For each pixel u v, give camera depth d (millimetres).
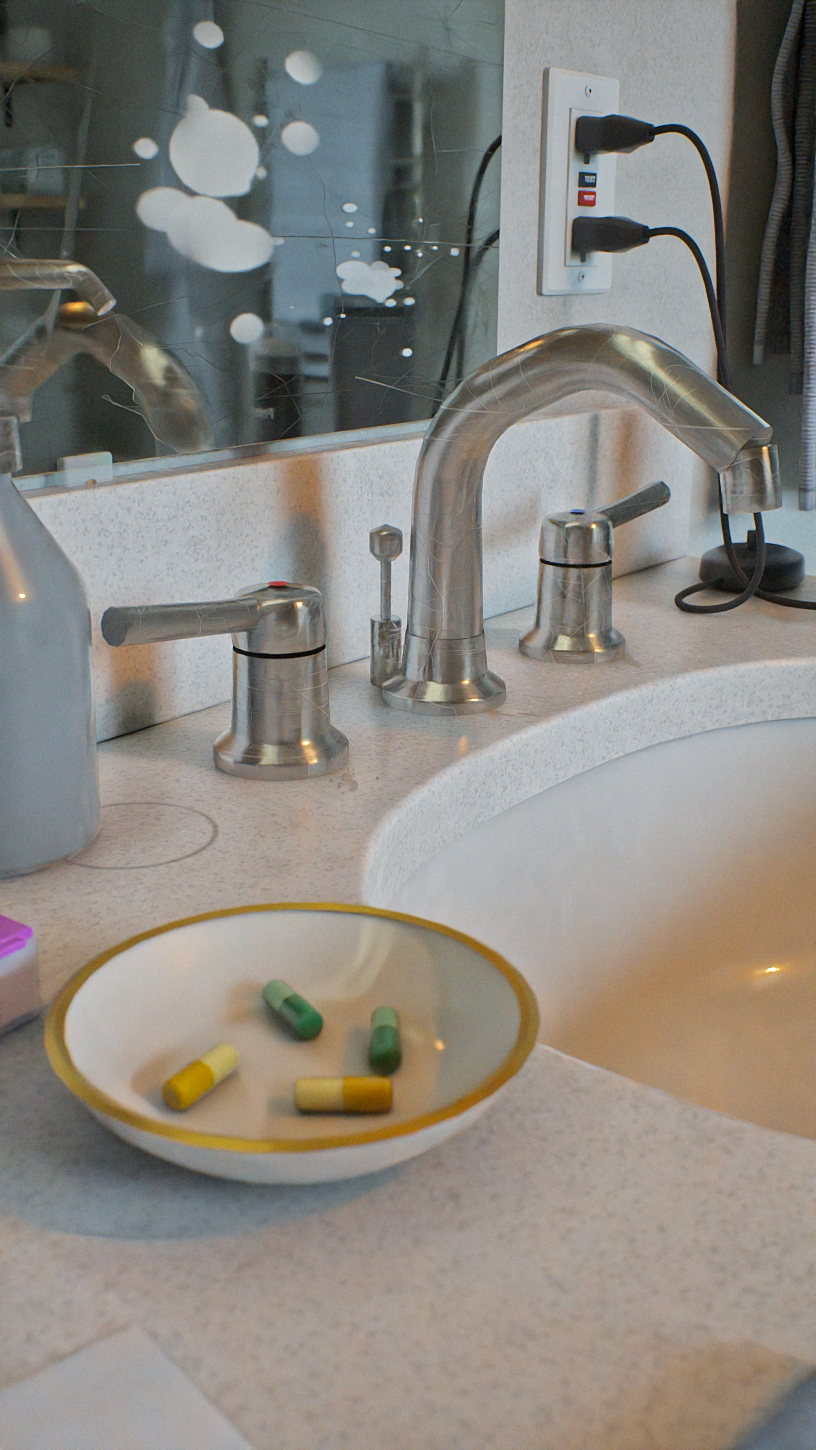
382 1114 316
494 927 594
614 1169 308
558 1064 348
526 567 777
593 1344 258
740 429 503
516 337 765
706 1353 256
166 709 592
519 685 647
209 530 590
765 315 937
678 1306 267
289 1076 330
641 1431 238
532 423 755
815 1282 274
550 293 773
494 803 577
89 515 540
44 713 435
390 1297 270
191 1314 265
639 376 519
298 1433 238
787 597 814
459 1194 300
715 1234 287
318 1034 345
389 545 623
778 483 509
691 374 513
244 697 533
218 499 590
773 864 718
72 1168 307
